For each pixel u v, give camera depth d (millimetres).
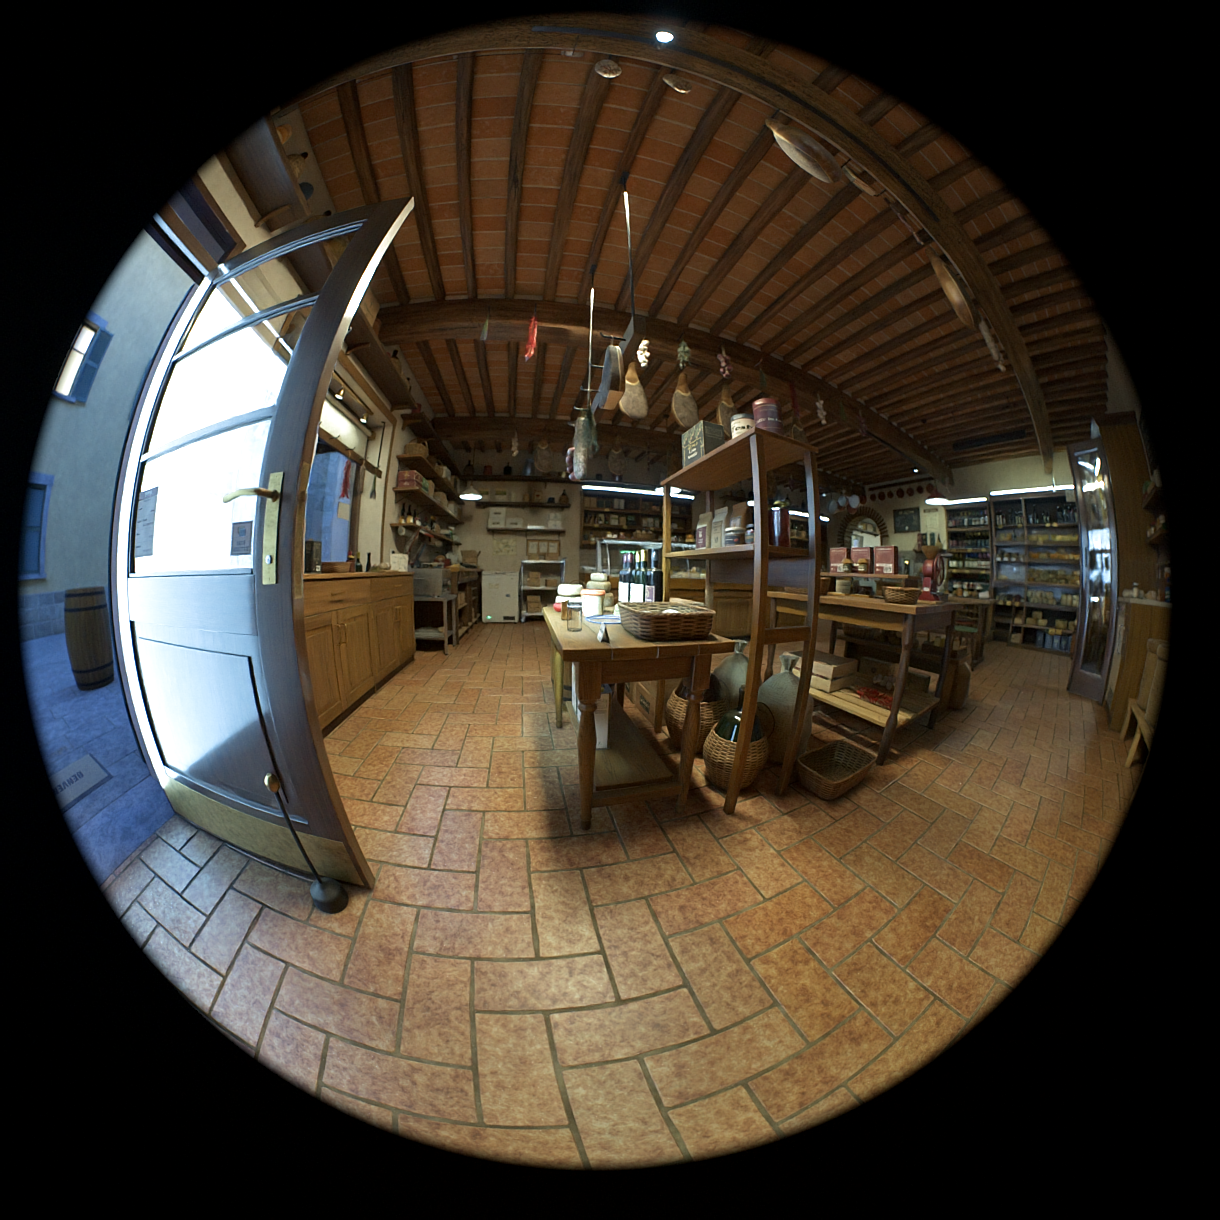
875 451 3950
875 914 364
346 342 1485
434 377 2990
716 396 3573
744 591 4045
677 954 446
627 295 1927
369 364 1836
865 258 940
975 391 1500
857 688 1483
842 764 1138
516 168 725
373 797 946
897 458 3937
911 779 874
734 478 1435
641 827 968
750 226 1048
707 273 1628
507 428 4225
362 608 1812
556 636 1009
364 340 1534
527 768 1341
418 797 1018
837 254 1002
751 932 469
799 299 1638
